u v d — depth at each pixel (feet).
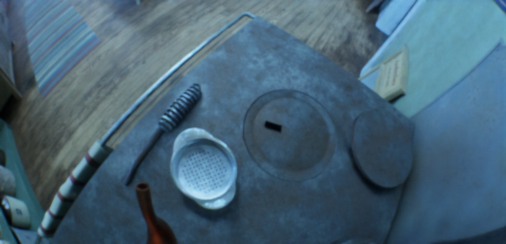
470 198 0.599
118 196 0.781
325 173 1.114
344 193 1.069
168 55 4.085
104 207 0.720
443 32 1.852
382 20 6.404
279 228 0.906
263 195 0.984
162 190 0.874
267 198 0.980
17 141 1.923
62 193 0.649
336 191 1.068
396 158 1.187
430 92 1.687
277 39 1.575
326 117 1.315
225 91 1.246
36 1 3.913
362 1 7.528
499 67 0.738
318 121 1.287
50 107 2.700
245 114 1.199
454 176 0.834
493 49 0.835
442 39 1.828
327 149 1.203
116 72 3.582
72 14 4.025
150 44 4.125
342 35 5.769
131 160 0.901
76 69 3.323
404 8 5.581
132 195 0.811
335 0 6.863
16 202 0.998
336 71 1.546
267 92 1.309
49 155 2.256
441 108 1.359
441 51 1.765
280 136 1.181
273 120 1.223
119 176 0.837
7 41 2.119
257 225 0.894
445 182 0.887
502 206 0.333
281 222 0.925
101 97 3.231
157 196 0.850
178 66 1.289
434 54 1.915
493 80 0.785
